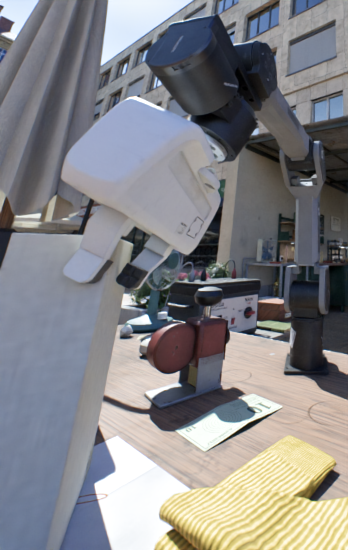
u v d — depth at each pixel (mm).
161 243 275
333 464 272
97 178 154
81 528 212
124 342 670
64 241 195
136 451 296
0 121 928
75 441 190
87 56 1198
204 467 275
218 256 4061
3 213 981
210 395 419
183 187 237
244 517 200
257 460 272
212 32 238
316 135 4237
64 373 179
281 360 565
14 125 958
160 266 823
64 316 185
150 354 404
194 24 244
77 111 1125
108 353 275
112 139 166
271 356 587
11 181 890
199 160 225
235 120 273
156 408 381
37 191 963
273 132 466
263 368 523
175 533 199
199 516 197
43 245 190
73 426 176
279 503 217
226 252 3997
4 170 905
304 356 510
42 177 978
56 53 1072
